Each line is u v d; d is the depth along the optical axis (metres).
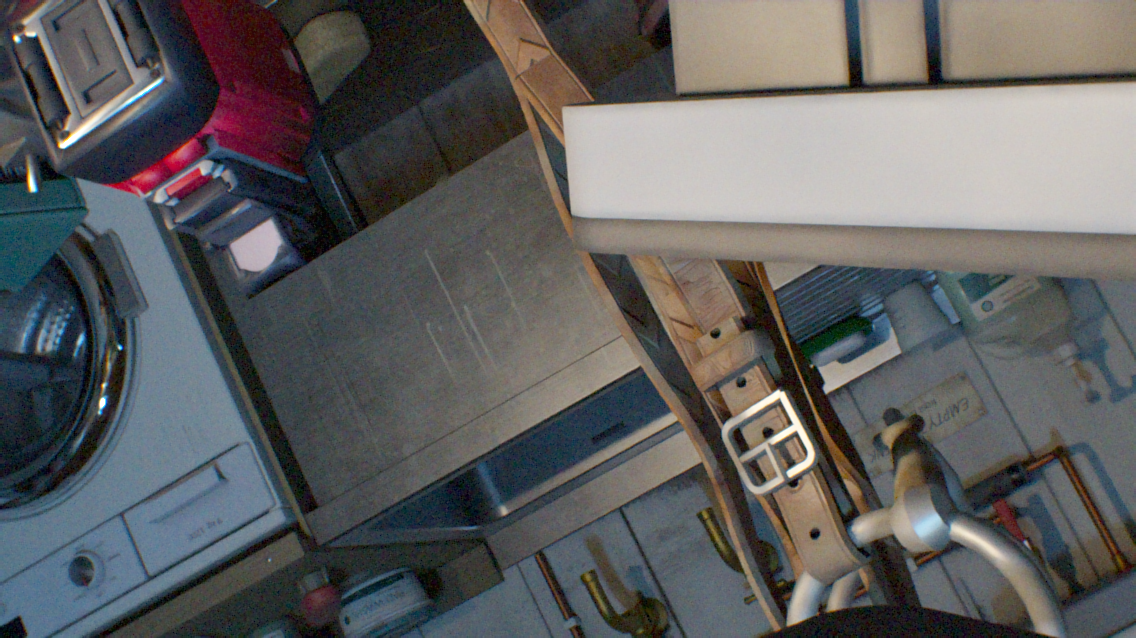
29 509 2.331
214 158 0.722
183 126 0.701
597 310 2.154
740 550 0.442
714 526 2.492
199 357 2.299
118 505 2.316
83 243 2.331
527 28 0.457
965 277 2.460
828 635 0.092
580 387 2.144
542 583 2.787
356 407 2.241
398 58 2.710
